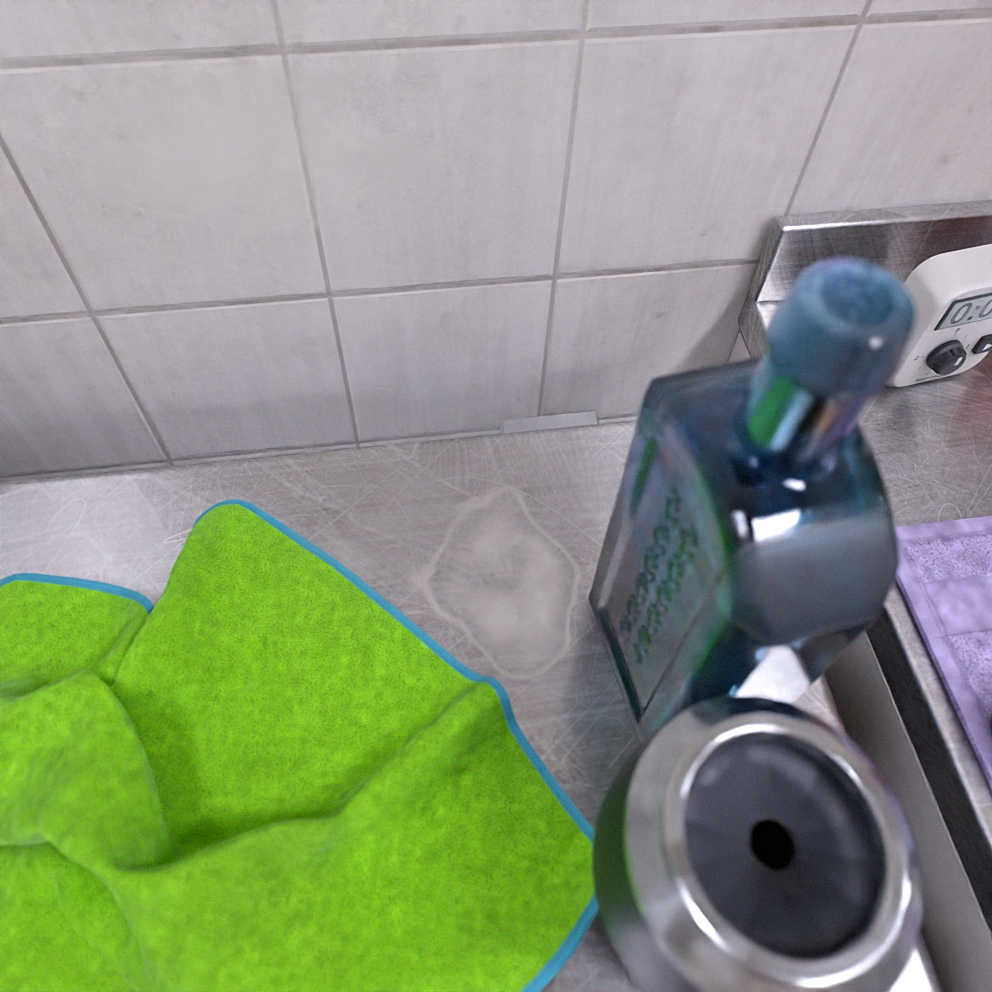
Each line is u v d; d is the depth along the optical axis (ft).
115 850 0.937
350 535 1.353
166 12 1.160
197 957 0.926
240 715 1.164
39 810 0.975
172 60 1.215
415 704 1.185
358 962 0.984
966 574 1.363
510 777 1.132
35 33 1.159
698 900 0.677
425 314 1.714
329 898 1.023
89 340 1.645
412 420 2.001
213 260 1.525
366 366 1.820
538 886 1.051
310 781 1.122
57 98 1.238
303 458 1.440
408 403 1.946
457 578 1.312
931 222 1.618
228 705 1.175
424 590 1.299
